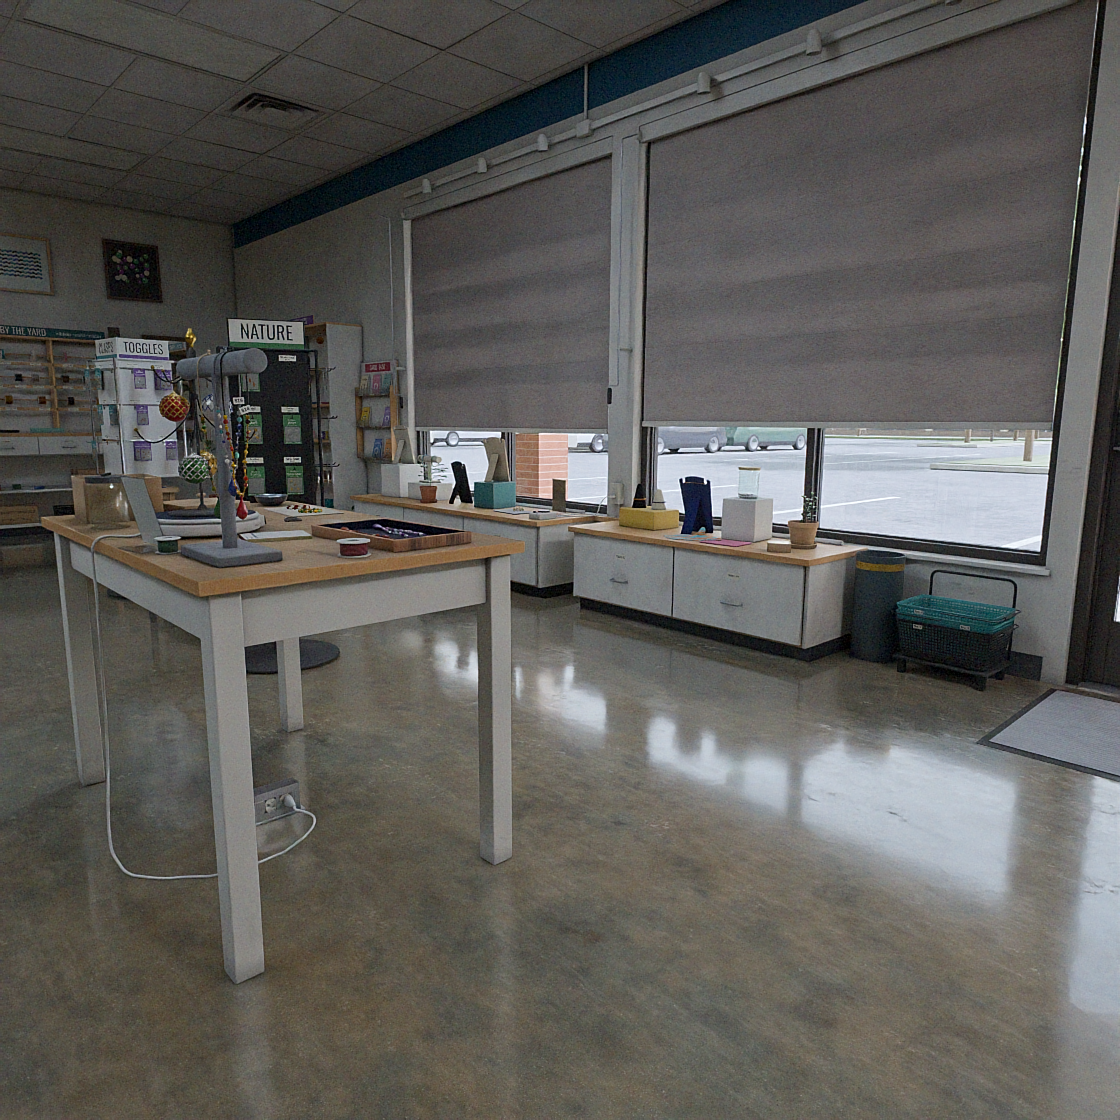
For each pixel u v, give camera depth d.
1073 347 3.035
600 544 4.250
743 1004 1.434
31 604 4.514
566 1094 1.241
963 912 1.707
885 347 3.599
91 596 4.726
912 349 3.514
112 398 4.568
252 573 1.390
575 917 1.684
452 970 1.520
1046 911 1.712
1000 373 3.268
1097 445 3.052
